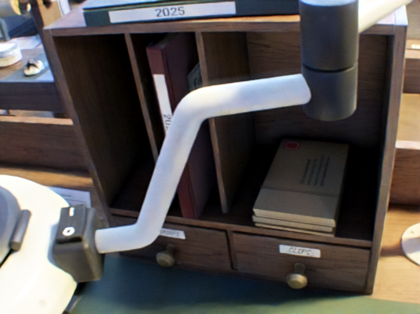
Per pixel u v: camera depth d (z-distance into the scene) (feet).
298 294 1.932
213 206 1.979
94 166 1.921
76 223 0.943
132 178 2.216
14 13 2.607
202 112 0.790
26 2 2.578
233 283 2.028
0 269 0.884
